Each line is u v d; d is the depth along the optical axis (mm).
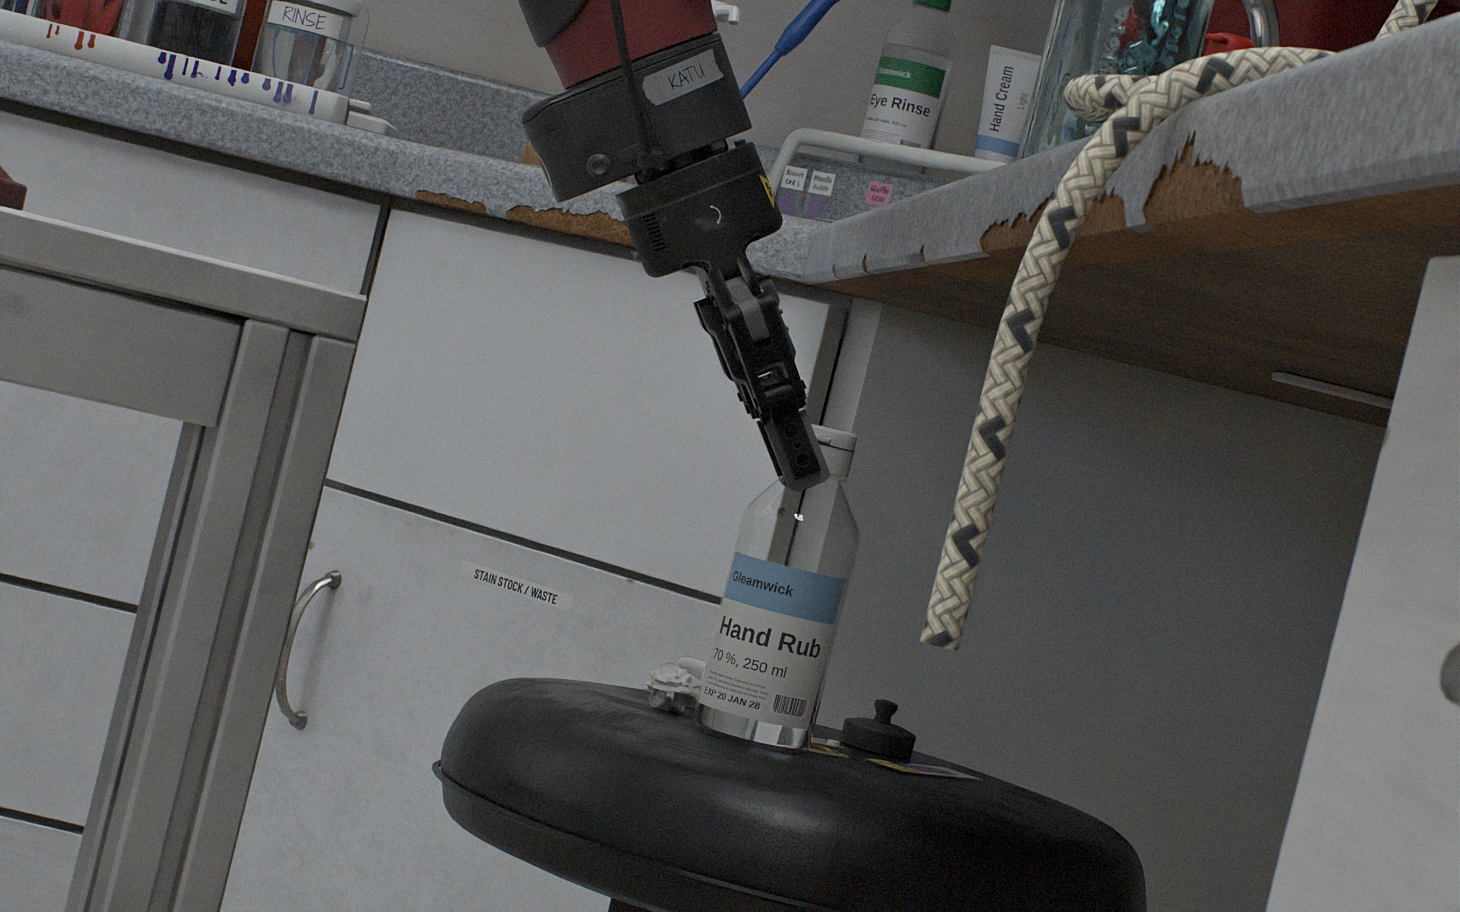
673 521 2283
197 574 1137
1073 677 2242
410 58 3103
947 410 2229
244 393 1136
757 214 1728
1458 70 700
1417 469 753
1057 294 1562
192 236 2492
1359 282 1040
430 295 2459
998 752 2240
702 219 1717
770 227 1734
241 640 1148
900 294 2014
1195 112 982
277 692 2462
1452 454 729
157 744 1138
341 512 2486
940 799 1722
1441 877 665
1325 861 750
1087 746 2244
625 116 1712
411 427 2453
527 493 2371
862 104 3134
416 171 2461
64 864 2503
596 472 2333
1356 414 2138
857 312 2236
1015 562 2236
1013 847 1690
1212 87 1005
